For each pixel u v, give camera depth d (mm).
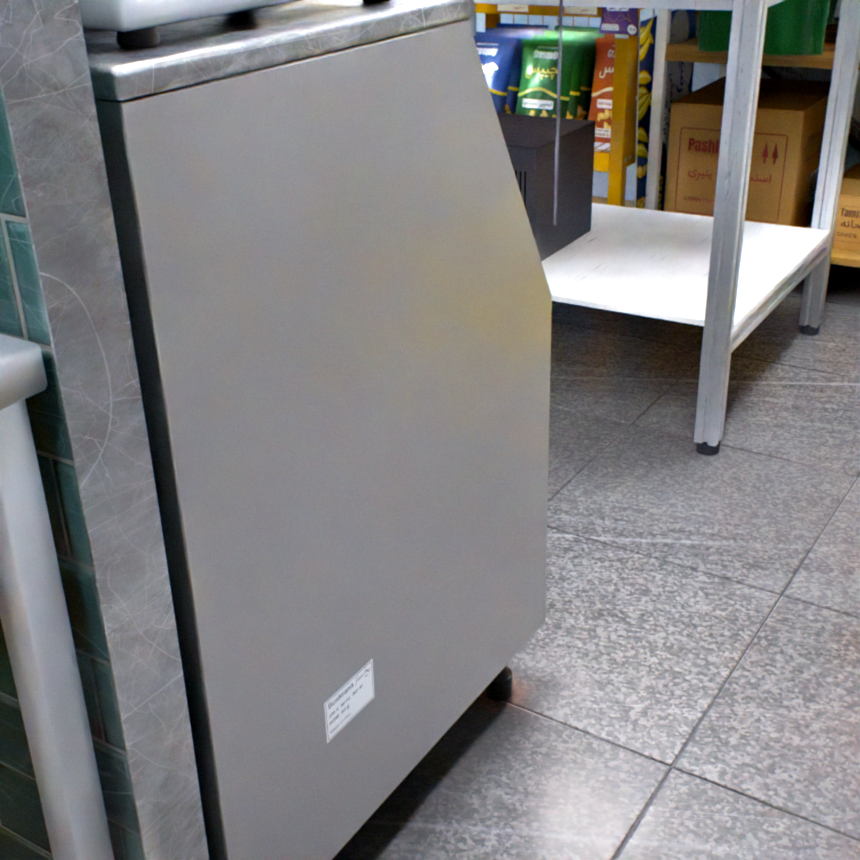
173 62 723
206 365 809
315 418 933
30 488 711
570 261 2272
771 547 1753
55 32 638
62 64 646
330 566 1001
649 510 1861
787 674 1487
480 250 1099
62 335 687
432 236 1022
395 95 928
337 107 869
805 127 2638
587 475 1972
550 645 1553
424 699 1210
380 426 1018
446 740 1394
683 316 1986
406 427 1056
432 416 1092
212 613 877
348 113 882
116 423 739
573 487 1937
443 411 1108
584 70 3017
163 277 755
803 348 2436
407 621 1141
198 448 821
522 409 1255
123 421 744
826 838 1245
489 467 1218
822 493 1894
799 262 2226
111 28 732
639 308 2026
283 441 904
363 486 1017
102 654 791
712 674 1490
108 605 771
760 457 2011
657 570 1707
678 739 1384
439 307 1059
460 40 990
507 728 1410
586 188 2380
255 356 852
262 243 831
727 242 1851
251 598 914
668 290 2103
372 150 918
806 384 2275
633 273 2194
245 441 864
